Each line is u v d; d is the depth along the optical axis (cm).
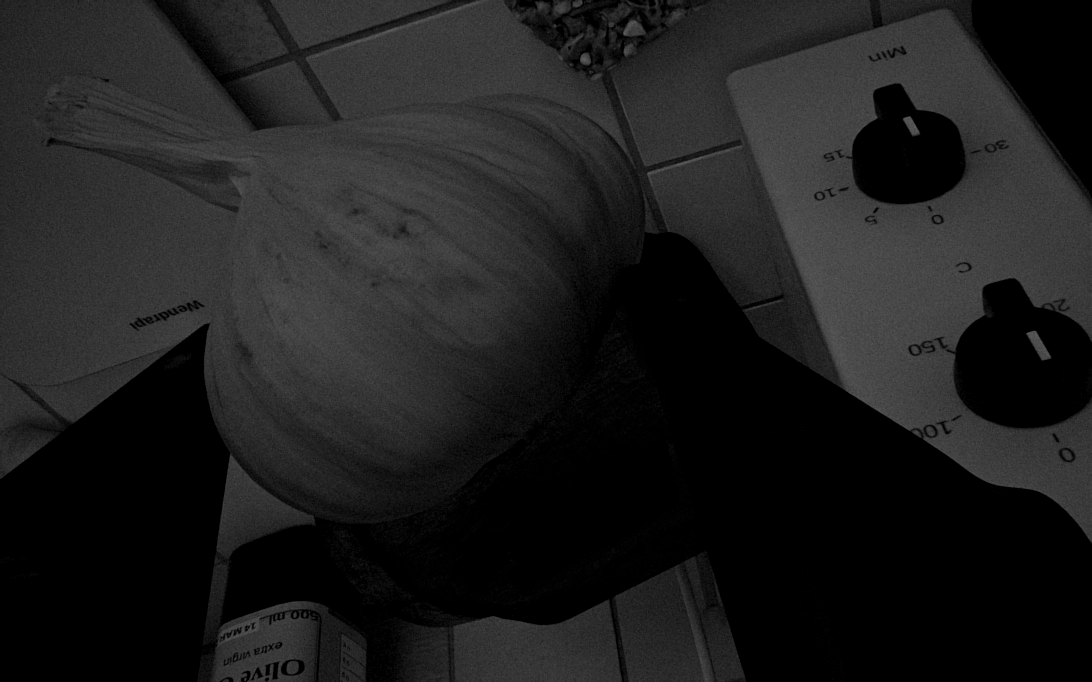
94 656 12.4
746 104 38.8
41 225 42.9
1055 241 30.5
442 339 11.3
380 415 11.6
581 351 12.5
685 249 48.3
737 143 45.4
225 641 58.9
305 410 11.6
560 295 11.9
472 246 11.3
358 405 11.5
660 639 63.1
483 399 11.9
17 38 37.0
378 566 45.9
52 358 48.4
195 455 13.5
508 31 40.5
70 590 10.6
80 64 37.9
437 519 43.4
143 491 12.2
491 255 11.4
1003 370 26.5
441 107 12.9
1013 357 26.0
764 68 39.9
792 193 35.0
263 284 11.8
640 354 40.0
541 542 43.5
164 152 13.0
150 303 46.5
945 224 32.1
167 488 12.7
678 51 41.7
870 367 29.5
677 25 40.9
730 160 45.9
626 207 13.9
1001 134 34.0
